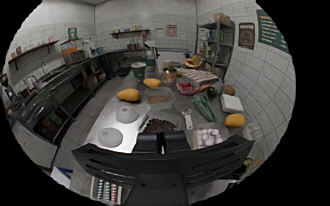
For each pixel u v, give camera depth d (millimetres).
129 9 1555
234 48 746
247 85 610
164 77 533
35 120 360
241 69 700
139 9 1554
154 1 1337
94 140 224
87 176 81
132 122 310
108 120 314
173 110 358
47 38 659
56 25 689
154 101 404
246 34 426
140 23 1863
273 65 200
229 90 370
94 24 1822
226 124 224
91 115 1276
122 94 398
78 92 1599
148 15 1679
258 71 423
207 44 1440
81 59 1439
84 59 1394
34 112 381
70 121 1085
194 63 732
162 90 492
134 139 244
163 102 405
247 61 570
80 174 77
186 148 50
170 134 72
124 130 276
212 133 195
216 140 167
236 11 329
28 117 267
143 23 1859
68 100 1343
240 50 642
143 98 436
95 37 2115
